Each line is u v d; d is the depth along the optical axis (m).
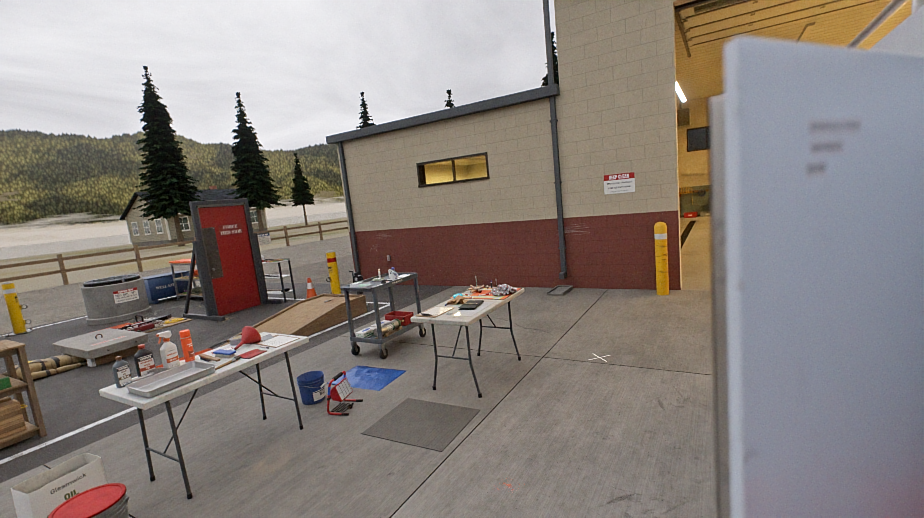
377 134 9.060
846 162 0.384
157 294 10.289
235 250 8.416
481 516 2.409
